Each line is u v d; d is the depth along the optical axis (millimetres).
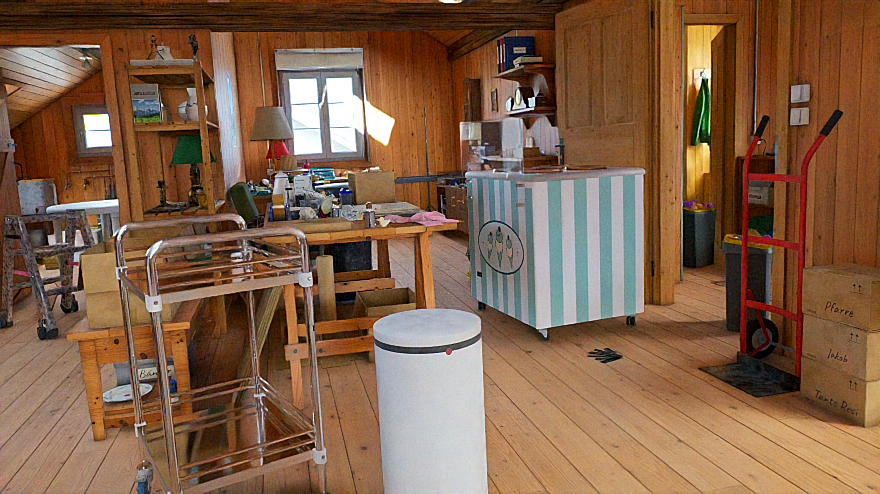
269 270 1744
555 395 2838
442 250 6890
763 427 2435
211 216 2183
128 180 4682
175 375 2846
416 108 8522
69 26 4436
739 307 3577
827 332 2516
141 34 4584
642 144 4152
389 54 8352
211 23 4640
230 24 4678
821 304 2531
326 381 3149
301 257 1790
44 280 4592
